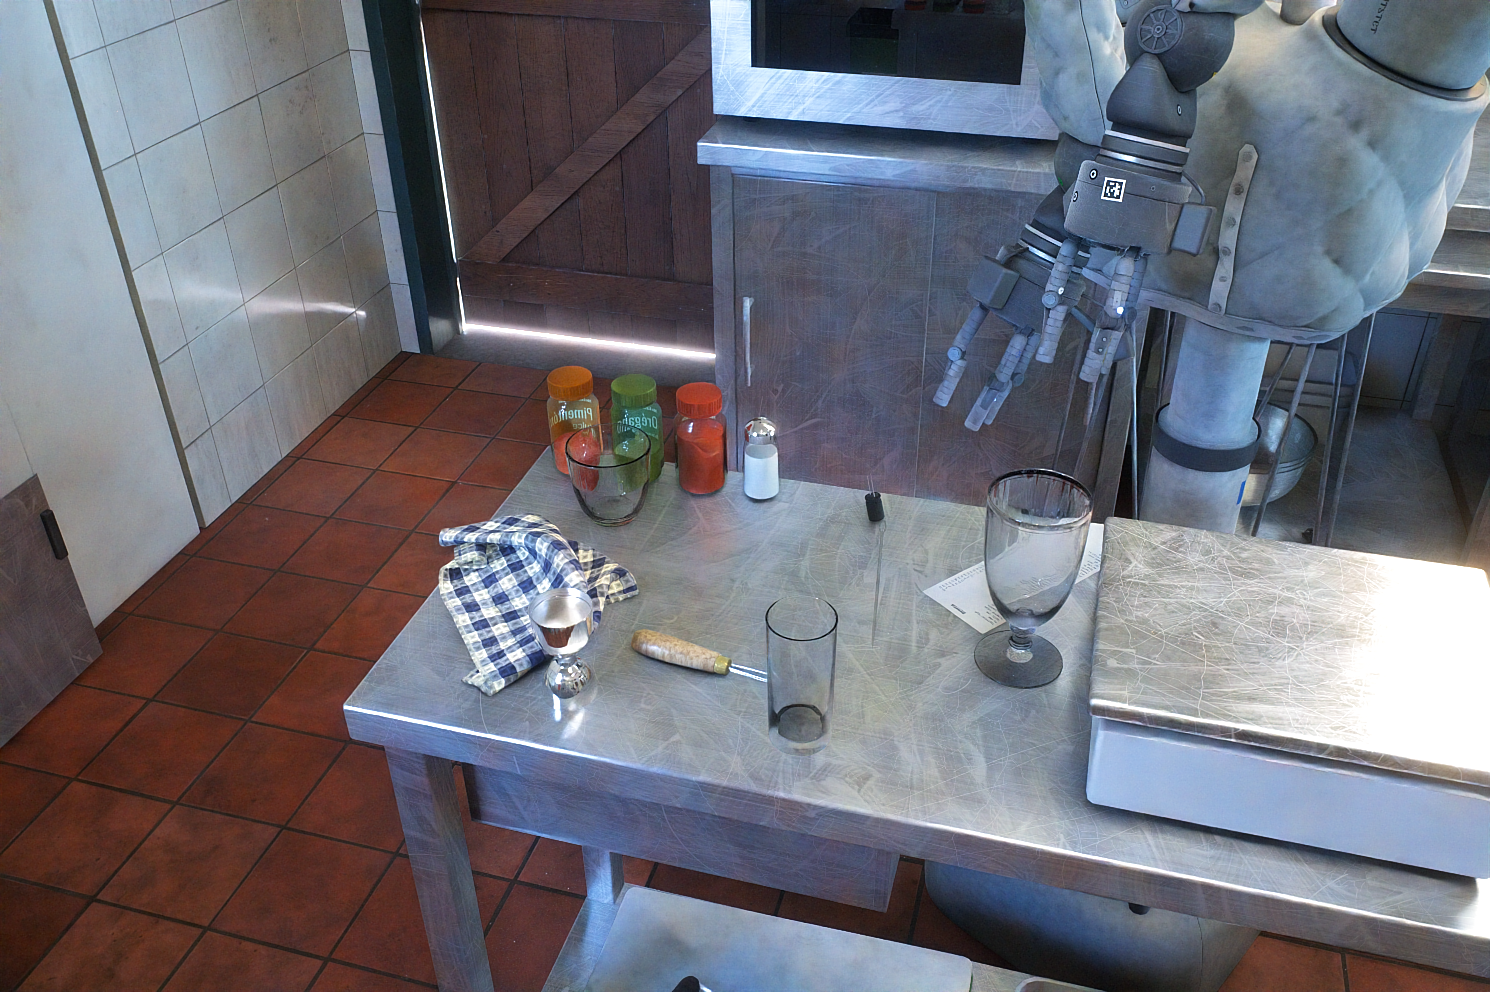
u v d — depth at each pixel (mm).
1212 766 915
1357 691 921
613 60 3132
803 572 1229
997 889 1845
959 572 1226
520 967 1893
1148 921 1731
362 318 3342
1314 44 1230
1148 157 938
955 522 1296
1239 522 2477
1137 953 1723
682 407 1291
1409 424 2779
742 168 2266
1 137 2178
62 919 1974
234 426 2895
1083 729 1047
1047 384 2346
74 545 2474
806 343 2419
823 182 2242
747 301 2358
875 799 986
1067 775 1005
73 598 2385
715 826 1134
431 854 1197
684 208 3289
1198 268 1331
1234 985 1855
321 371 3196
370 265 3343
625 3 3030
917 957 1595
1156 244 952
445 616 1179
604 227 3381
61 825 2133
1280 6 1412
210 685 2416
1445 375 2803
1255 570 1042
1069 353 2302
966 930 1930
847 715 1064
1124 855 938
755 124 2315
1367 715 900
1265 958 1892
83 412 2448
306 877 2036
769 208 2294
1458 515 2489
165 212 2585
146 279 2560
